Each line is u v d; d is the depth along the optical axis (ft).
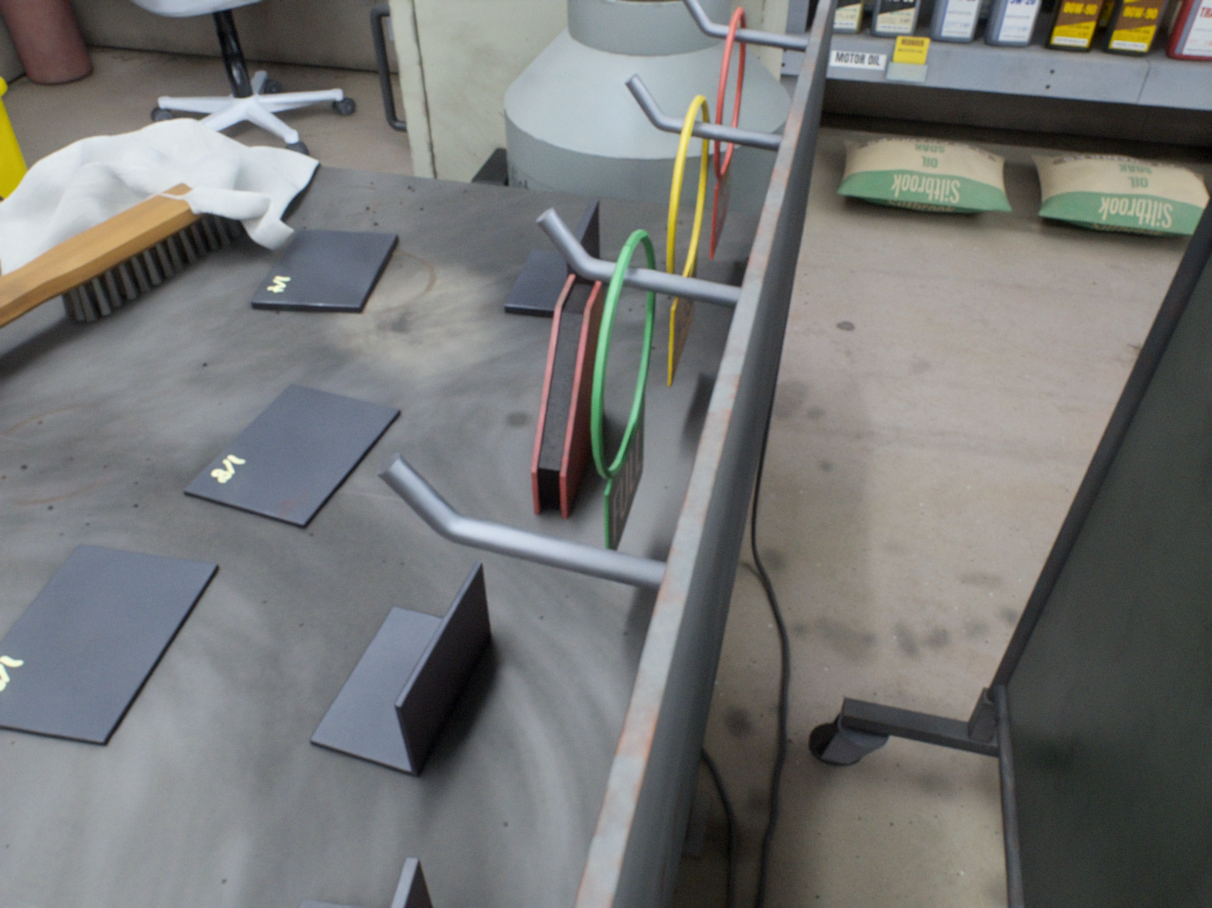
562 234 1.146
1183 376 2.466
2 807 1.227
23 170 7.309
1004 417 6.245
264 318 2.073
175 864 1.170
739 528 1.380
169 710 1.334
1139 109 9.209
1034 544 5.397
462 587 1.286
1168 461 2.472
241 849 1.184
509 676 1.374
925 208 8.129
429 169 3.925
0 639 1.427
